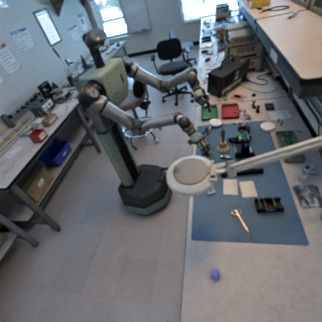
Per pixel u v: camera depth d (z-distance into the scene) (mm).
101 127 1598
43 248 2061
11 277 1905
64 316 1580
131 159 2005
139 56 6161
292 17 1206
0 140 2199
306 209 967
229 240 939
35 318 1612
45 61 2976
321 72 695
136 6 5348
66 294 1695
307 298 733
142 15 5470
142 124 1354
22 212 2208
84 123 2677
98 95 1217
